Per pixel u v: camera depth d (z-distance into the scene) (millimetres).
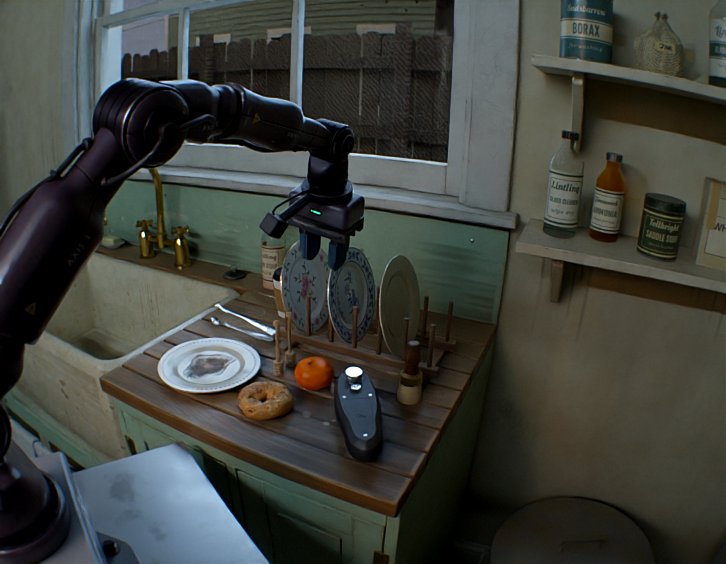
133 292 1474
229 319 1137
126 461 723
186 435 824
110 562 485
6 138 1873
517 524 1040
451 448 930
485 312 1152
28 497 343
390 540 694
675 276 770
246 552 585
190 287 1348
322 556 784
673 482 1071
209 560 564
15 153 1861
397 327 971
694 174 866
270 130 519
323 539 764
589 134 944
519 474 1265
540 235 927
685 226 906
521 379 1181
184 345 983
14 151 1862
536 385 1168
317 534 765
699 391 984
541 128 984
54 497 392
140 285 1447
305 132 581
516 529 1024
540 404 1178
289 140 549
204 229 1440
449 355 1021
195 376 895
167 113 378
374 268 1240
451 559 1458
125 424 919
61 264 350
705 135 829
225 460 797
